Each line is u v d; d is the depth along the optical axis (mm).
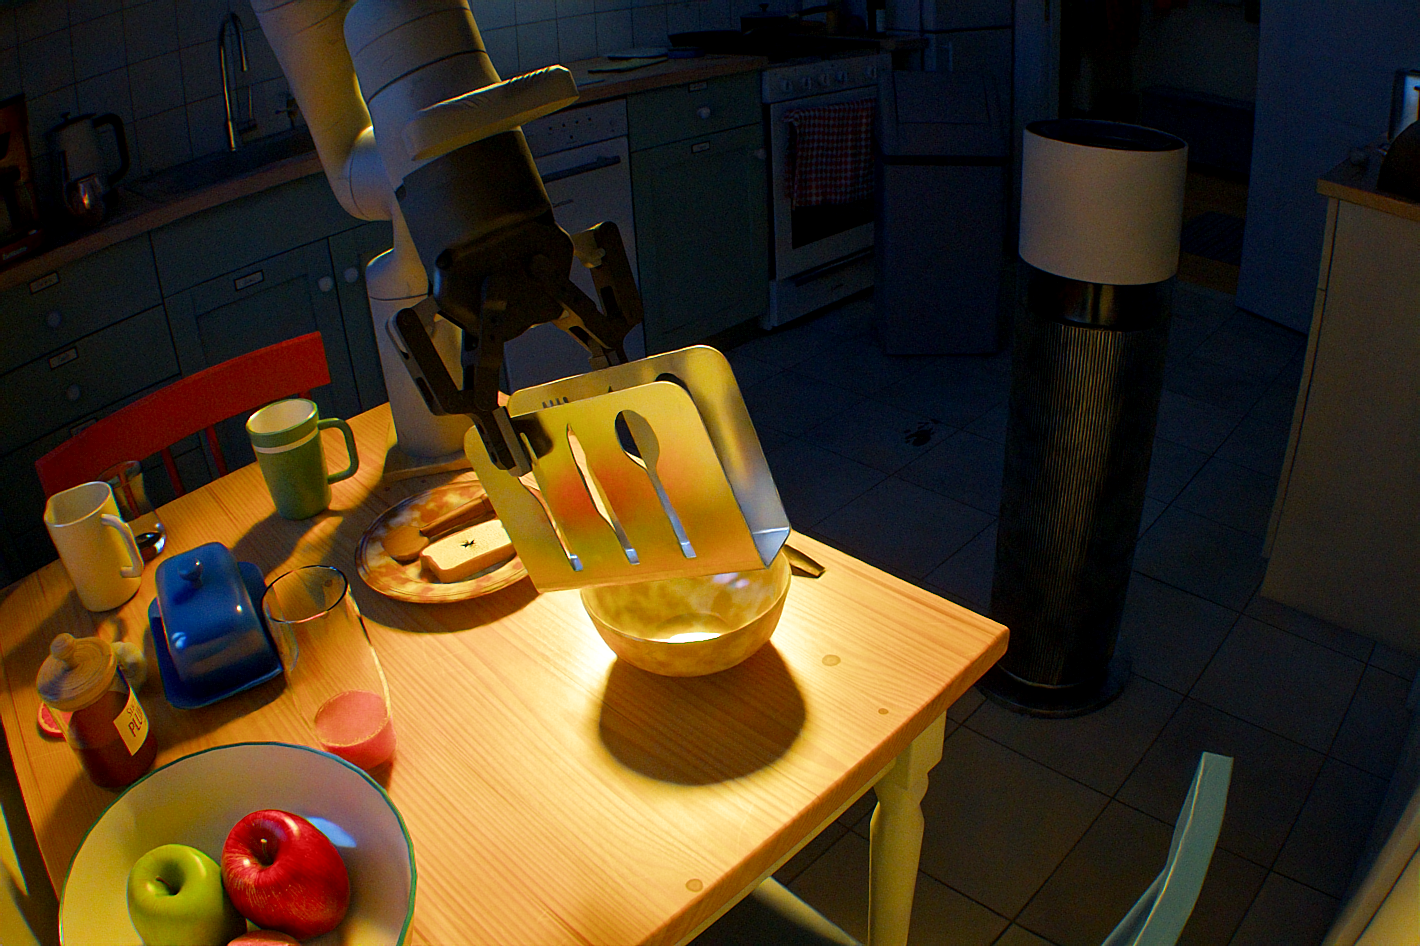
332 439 1026
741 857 548
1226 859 1325
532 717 654
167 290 1647
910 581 2012
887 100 2689
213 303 1740
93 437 844
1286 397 2711
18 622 714
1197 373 2862
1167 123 5303
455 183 454
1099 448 1420
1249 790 1444
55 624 717
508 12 2626
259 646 667
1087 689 1671
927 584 2001
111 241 1491
